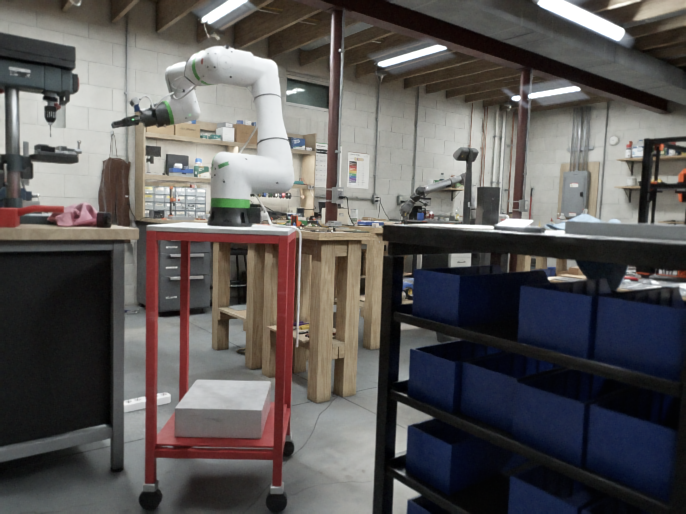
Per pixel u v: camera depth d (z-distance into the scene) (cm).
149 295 169.4
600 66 504.0
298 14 466.0
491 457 142.7
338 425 250.5
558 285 122.6
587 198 786.3
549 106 812.7
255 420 180.3
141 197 499.8
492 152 833.5
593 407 103.7
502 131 836.3
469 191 386.7
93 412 197.3
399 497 189.1
